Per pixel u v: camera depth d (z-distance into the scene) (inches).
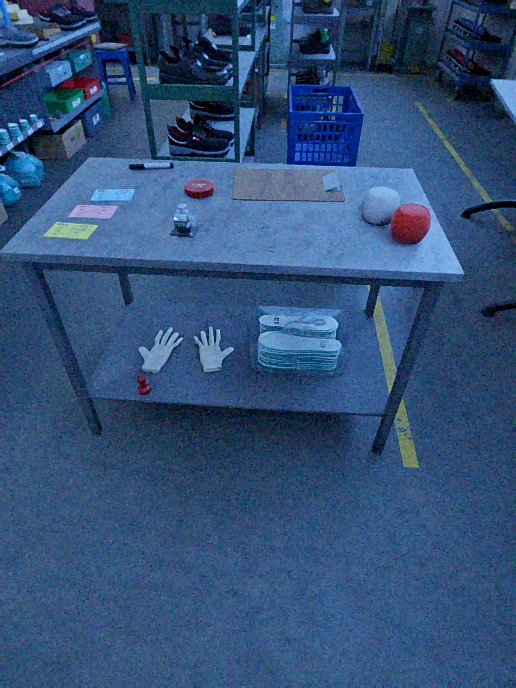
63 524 51.38
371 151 142.69
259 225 44.02
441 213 110.77
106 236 42.12
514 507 53.44
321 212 46.24
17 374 68.84
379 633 43.60
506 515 52.69
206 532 50.84
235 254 39.95
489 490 55.06
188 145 82.48
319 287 86.77
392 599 45.86
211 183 49.37
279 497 54.11
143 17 218.93
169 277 88.83
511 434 61.34
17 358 71.44
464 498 54.24
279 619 44.42
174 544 49.80
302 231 43.20
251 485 55.26
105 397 55.81
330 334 60.86
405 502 53.78
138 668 41.34
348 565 48.31
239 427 61.79
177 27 221.78
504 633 43.70
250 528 51.24
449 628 43.98
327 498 54.07
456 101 187.97
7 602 45.32
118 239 41.73
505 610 45.21
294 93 111.45
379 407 55.03
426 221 39.92
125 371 59.18
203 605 45.29
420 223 39.77
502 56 182.10
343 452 58.94
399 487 55.25
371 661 41.91
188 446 59.40
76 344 74.02
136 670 41.22
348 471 56.84
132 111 172.81
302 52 160.02
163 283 87.28
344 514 52.59
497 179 126.90
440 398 66.04
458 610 45.17
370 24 227.14
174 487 54.96
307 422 62.54
